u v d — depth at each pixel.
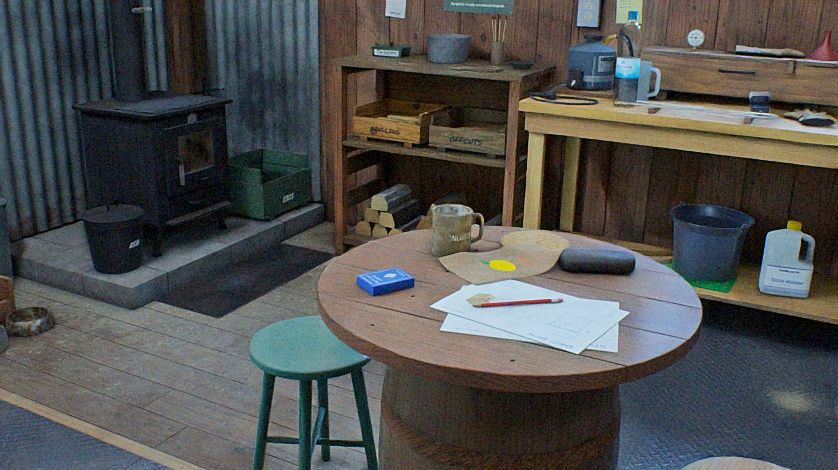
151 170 3.382
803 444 2.394
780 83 2.894
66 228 3.843
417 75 3.840
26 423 2.416
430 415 1.482
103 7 3.838
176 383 2.668
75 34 3.734
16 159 3.573
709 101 3.124
